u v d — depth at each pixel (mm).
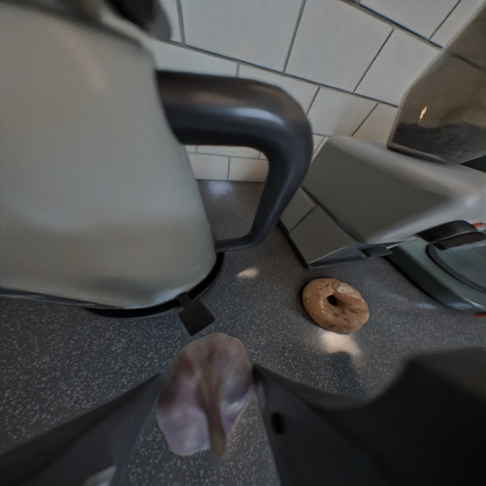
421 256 242
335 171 155
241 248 164
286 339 157
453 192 85
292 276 215
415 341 178
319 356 152
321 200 179
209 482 94
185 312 128
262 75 220
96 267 55
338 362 151
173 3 157
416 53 228
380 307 203
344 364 150
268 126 51
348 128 320
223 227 264
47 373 115
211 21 171
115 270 62
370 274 243
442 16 198
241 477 97
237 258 222
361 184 132
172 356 133
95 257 51
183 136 52
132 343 135
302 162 67
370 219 128
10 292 53
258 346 149
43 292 59
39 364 117
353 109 286
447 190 87
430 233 113
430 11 192
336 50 210
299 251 237
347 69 231
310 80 235
